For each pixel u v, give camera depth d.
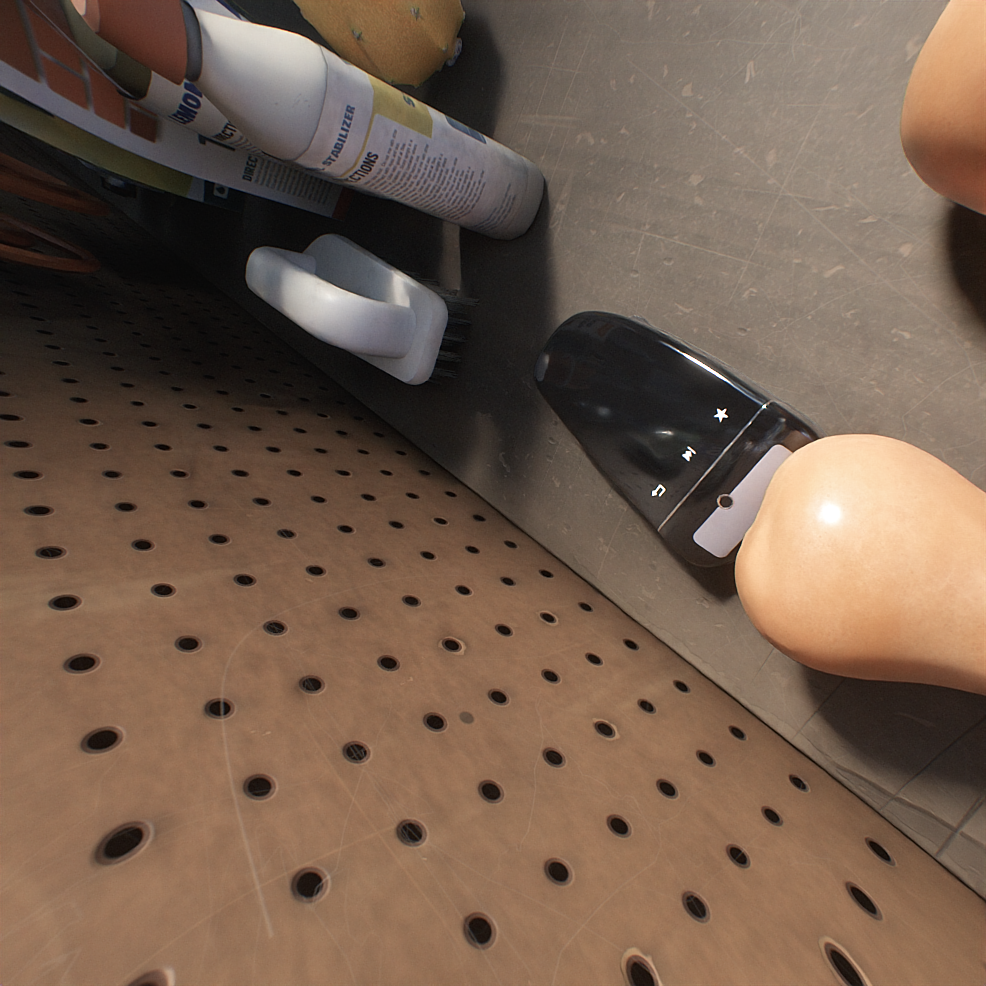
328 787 0.134
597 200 0.260
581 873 0.135
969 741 0.172
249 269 0.323
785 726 0.209
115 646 0.148
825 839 0.172
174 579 0.180
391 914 0.113
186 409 0.297
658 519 0.217
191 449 0.260
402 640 0.191
